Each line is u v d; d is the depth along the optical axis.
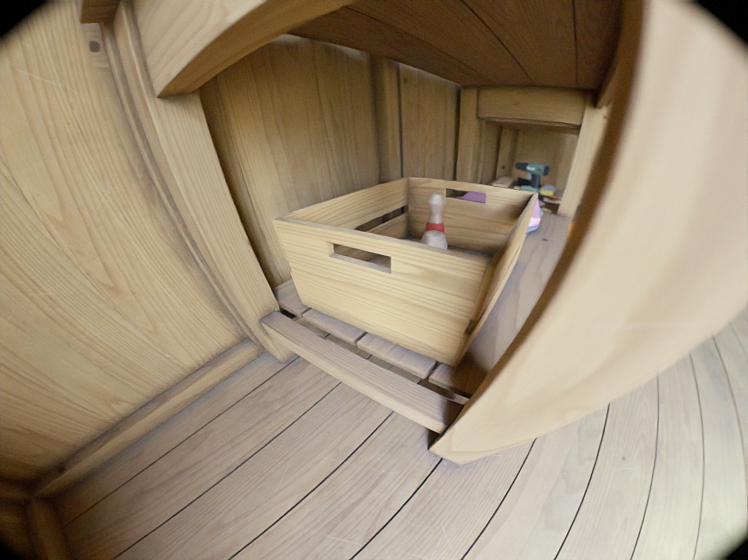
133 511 0.270
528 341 0.119
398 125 0.646
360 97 0.537
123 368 0.389
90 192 0.252
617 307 0.079
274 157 0.469
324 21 0.249
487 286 0.235
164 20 0.100
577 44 0.253
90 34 0.120
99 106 0.196
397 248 0.269
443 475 0.372
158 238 0.371
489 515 0.293
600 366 0.098
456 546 0.253
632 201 0.056
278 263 0.619
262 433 0.459
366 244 0.291
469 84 0.737
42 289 0.241
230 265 0.401
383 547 0.263
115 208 0.293
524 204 0.491
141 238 0.347
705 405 0.352
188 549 0.230
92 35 0.123
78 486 0.281
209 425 0.468
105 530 0.219
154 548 0.216
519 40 0.292
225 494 0.337
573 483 0.311
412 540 0.271
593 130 0.626
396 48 0.394
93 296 0.312
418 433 0.453
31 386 0.242
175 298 0.443
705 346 0.498
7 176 0.151
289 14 0.087
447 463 0.392
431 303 0.296
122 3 0.088
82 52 0.131
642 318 0.074
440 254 0.242
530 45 0.306
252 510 0.315
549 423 0.150
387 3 0.200
